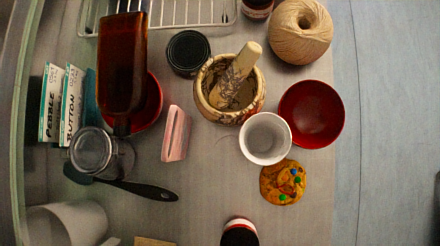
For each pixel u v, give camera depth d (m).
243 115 0.463
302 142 0.513
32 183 0.486
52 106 0.486
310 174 0.548
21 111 0.469
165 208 0.542
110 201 0.543
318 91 0.522
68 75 0.462
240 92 0.528
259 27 0.574
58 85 0.504
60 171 0.548
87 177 0.540
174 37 0.541
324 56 0.569
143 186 0.531
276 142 0.522
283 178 0.529
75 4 0.582
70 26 0.577
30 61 0.478
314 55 0.491
